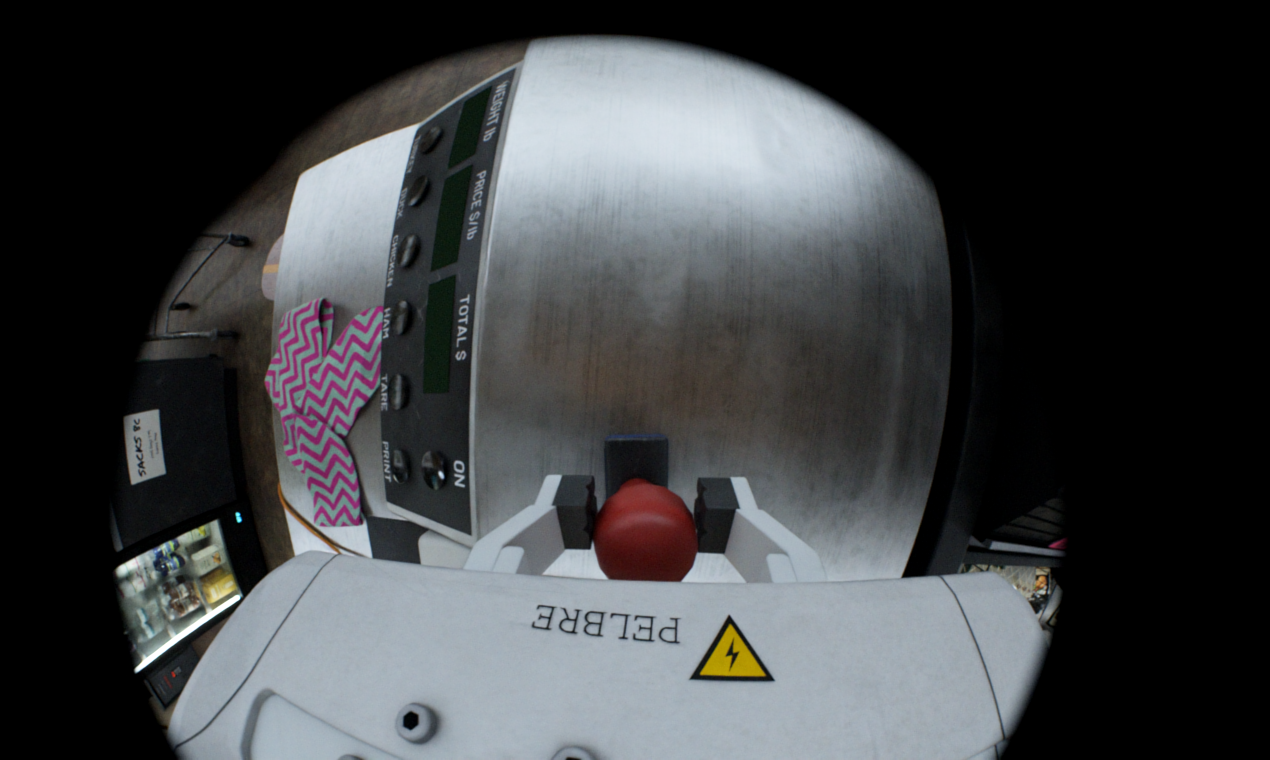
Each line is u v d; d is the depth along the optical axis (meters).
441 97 0.650
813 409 0.129
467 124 0.115
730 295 0.118
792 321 0.118
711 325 0.123
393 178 0.181
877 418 0.125
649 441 0.130
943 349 0.107
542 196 0.109
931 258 0.091
